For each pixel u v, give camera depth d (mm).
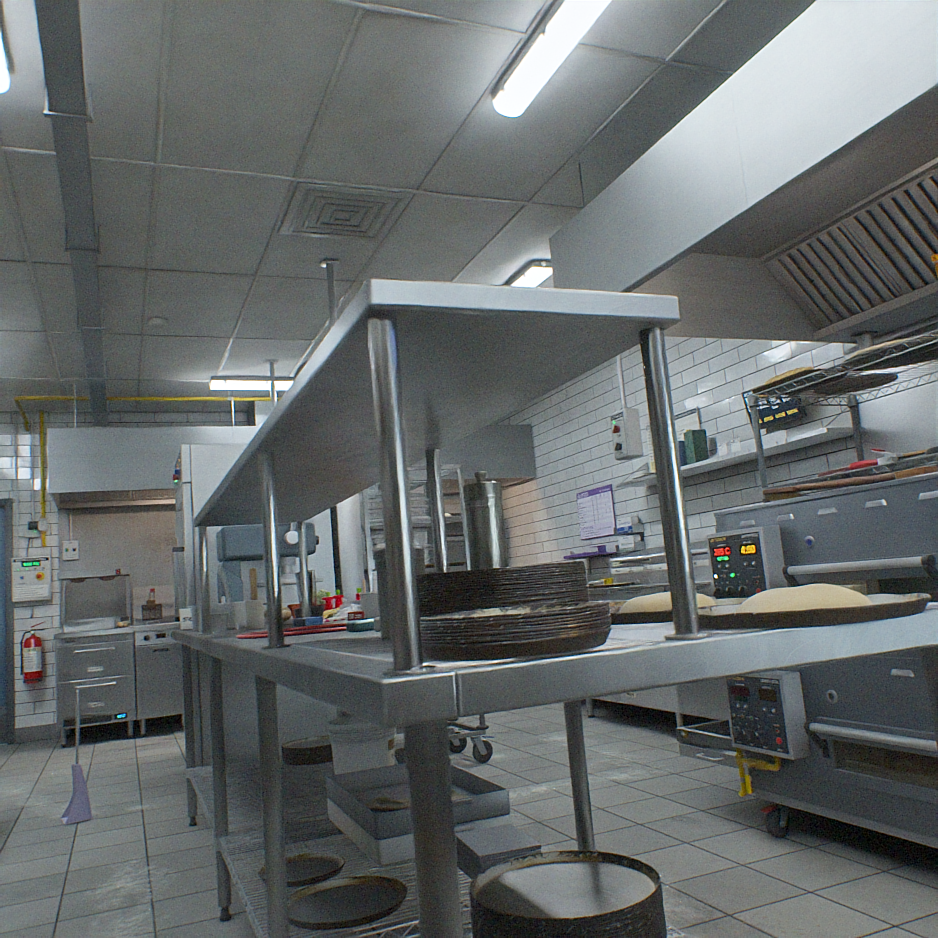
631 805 3602
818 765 2757
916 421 4308
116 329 5682
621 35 3049
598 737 5194
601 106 3497
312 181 3899
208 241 4450
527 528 8448
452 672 808
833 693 2712
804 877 2617
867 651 1002
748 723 2979
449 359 1052
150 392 7353
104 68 2983
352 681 877
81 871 3342
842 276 4169
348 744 3106
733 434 5594
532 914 1567
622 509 6846
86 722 6764
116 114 3261
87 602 7567
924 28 2132
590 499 7275
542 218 4528
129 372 6701
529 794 3942
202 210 4101
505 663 835
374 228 4433
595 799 3751
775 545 2903
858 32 2319
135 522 7826
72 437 6730
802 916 2333
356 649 1294
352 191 4010
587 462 7336
